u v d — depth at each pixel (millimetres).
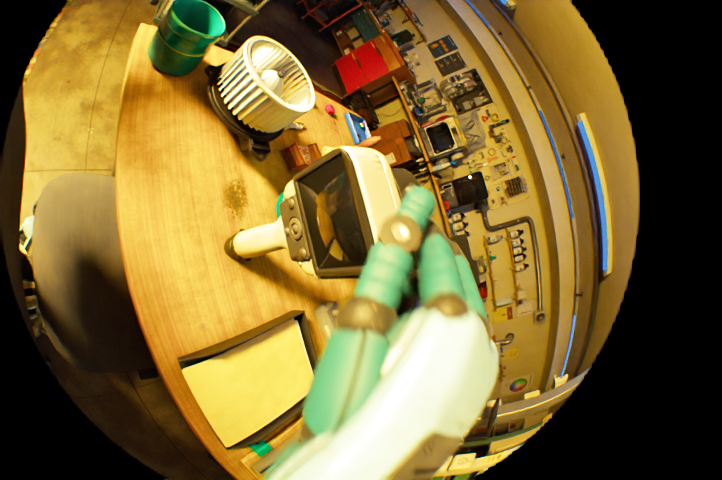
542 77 1384
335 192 188
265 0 1055
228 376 248
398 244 71
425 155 2533
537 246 2111
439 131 2680
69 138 589
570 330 1391
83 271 306
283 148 517
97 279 328
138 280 221
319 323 435
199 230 312
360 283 67
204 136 360
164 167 291
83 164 642
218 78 331
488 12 1725
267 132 392
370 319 58
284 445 242
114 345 301
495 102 2431
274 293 381
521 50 1531
